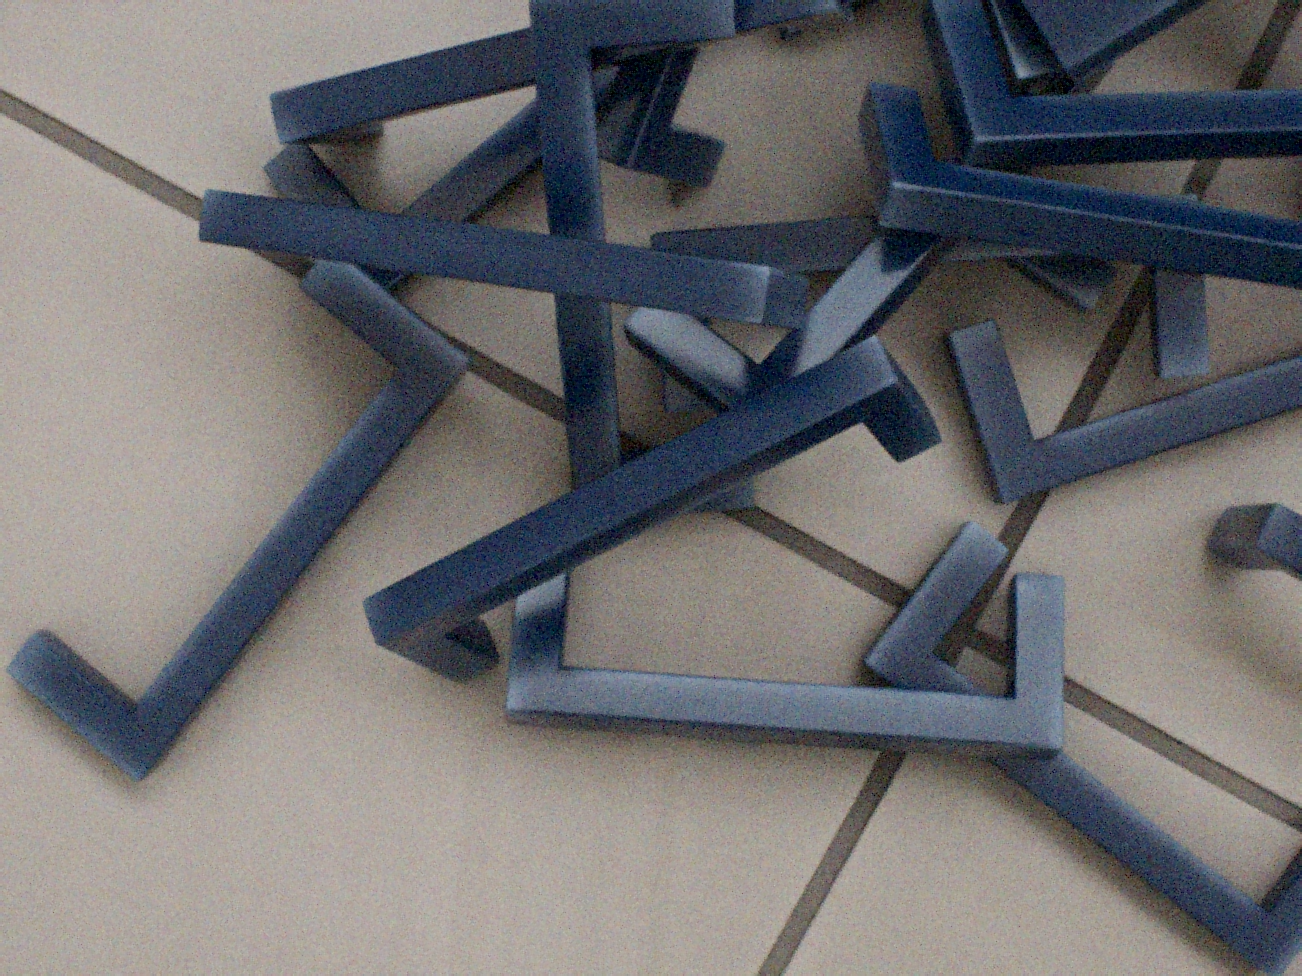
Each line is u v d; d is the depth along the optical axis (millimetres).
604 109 385
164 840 414
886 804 414
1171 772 414
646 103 381
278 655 415
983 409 406
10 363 417
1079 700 416
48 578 415
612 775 414
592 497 373
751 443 365
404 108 379
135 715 403
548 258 358
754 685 396
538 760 414
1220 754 415
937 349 417
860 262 386
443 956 413
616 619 415
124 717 404
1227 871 414
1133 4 370
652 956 413
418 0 420
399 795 414
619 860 414
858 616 415
